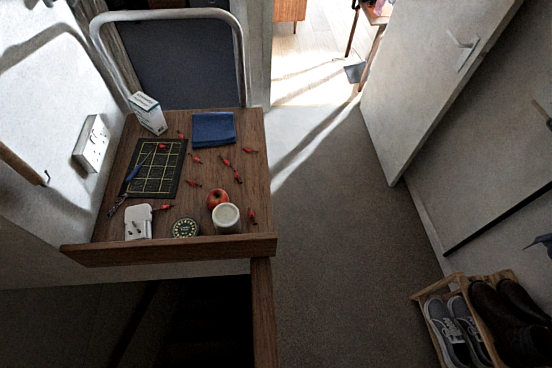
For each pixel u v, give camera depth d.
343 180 2.005
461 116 1.455
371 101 2.167
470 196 1.424
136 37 3.062
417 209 1.866
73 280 0.864
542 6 1.032
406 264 1.670
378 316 1.517
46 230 0.632
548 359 0.907
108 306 1.669
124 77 2.037
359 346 1.441
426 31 1.467
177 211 0.843
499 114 1.234
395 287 1.599
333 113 2.382
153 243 0.673
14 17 0.574
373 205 1.891
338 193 1.945
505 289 1.113
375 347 1.438
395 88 1.805
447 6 1.306
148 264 0.786
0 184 0.523
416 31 1.552
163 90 2.567
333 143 2.197
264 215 0.834
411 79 1.624
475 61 1.172
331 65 2.753
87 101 0.819
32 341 1.103
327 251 1.718
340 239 1.760
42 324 1.158
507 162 1.208
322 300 1.564
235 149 0.975
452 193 1.552
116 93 1.922
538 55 1.056
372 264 1.672
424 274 1.637
